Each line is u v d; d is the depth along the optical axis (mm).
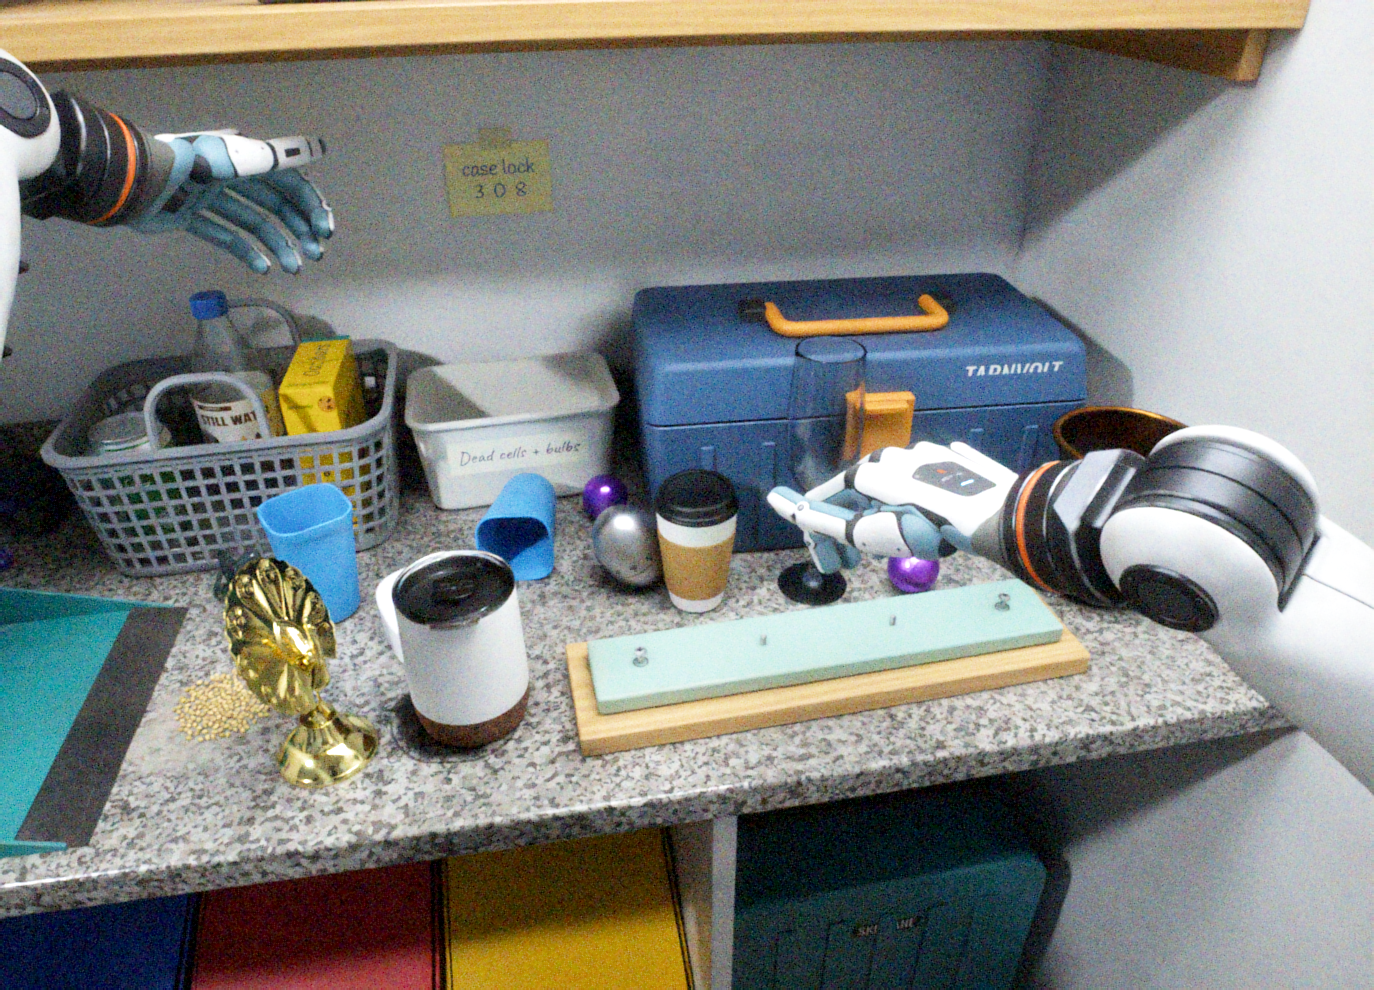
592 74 870
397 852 586
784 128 927
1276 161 667
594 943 920
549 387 980
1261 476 338
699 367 739
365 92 844
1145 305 831
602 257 963
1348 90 601
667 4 554
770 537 822
